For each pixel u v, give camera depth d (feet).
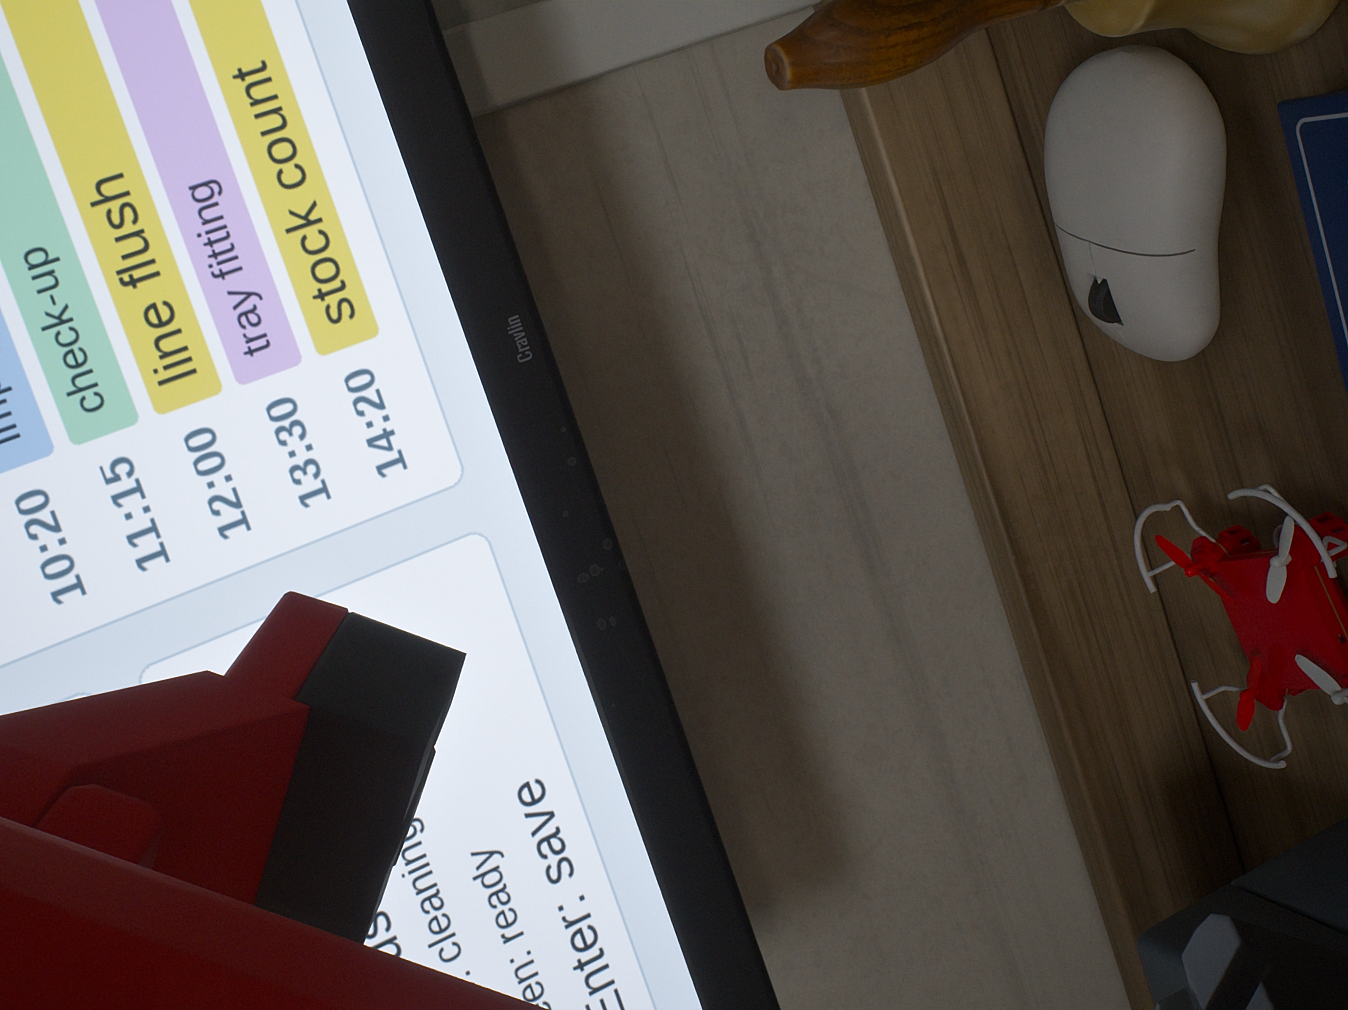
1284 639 1.637
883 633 1.930
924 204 1.868
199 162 1.370
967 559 1.965
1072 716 1.938
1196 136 1.531
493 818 1.457
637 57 1.764
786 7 1.818
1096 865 1.978
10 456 1.325
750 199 1.870
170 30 1.362
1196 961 0.382
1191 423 1.803
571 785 1.480
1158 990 1.646
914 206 1.864
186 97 1.366
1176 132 1.532
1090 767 1.946
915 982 1.948
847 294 1.911
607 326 1.817
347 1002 0.212
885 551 1.930
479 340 1.451
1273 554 1.621
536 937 1.470
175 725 0.308
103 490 1.348
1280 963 0.360
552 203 1.795
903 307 1.934
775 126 1.879
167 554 1.365
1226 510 1.800
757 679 1.879
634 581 1.830
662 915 1.509
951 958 1.963
